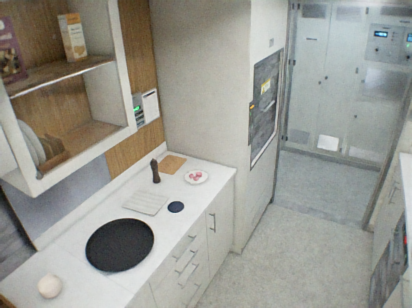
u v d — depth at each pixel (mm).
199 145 2003
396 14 2481
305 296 2000
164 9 1612
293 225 2660
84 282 1171
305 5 2864
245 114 1698
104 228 1459
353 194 3008
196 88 1781
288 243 2469
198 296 1890
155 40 1753
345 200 2930
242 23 1435
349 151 3419
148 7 1642
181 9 1561
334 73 3073
